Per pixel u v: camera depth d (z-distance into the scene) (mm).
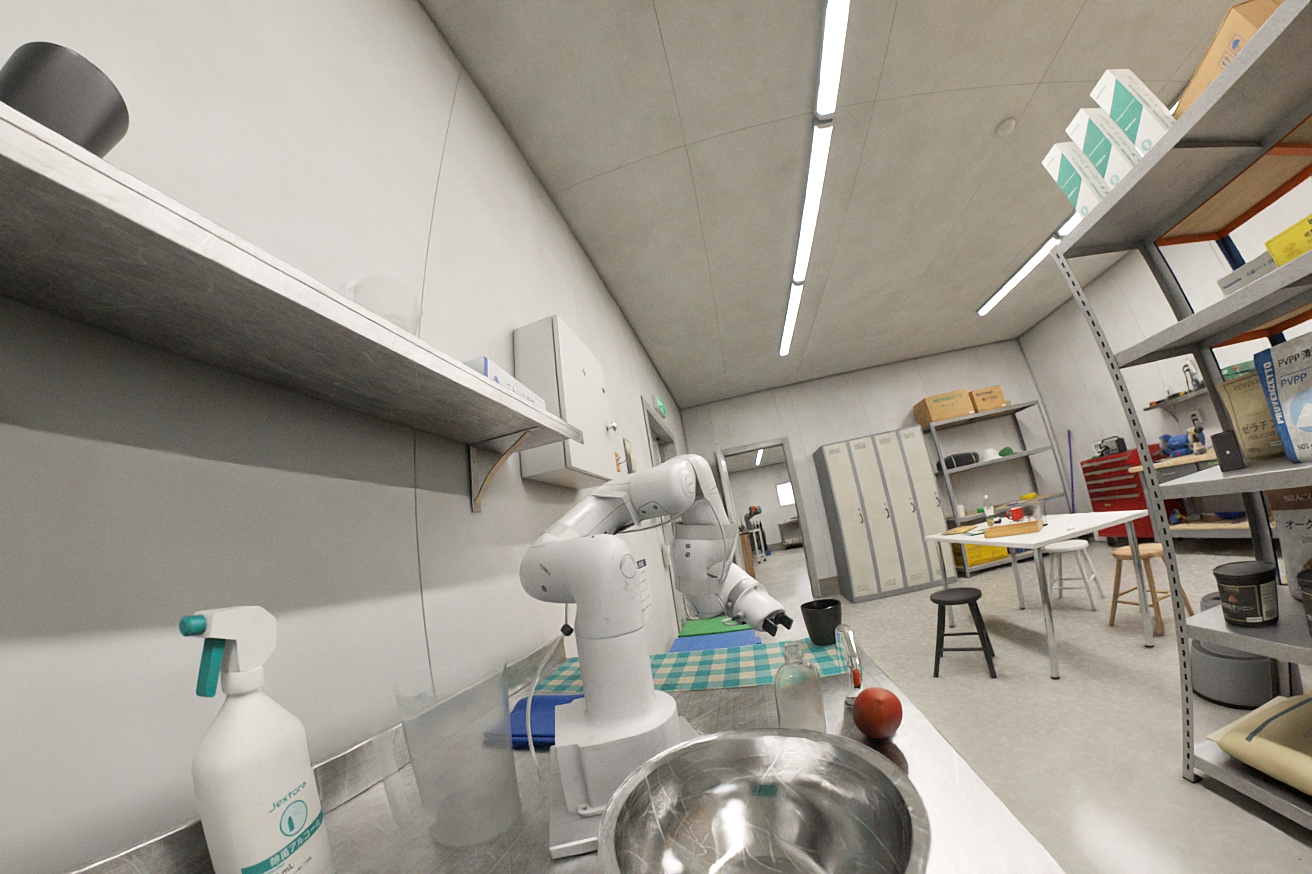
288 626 353
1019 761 878
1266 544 480
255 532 342
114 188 115
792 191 1732
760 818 245
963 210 1817
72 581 166
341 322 293
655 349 3388
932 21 831
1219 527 1378
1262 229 933
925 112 1216
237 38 291
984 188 1622
